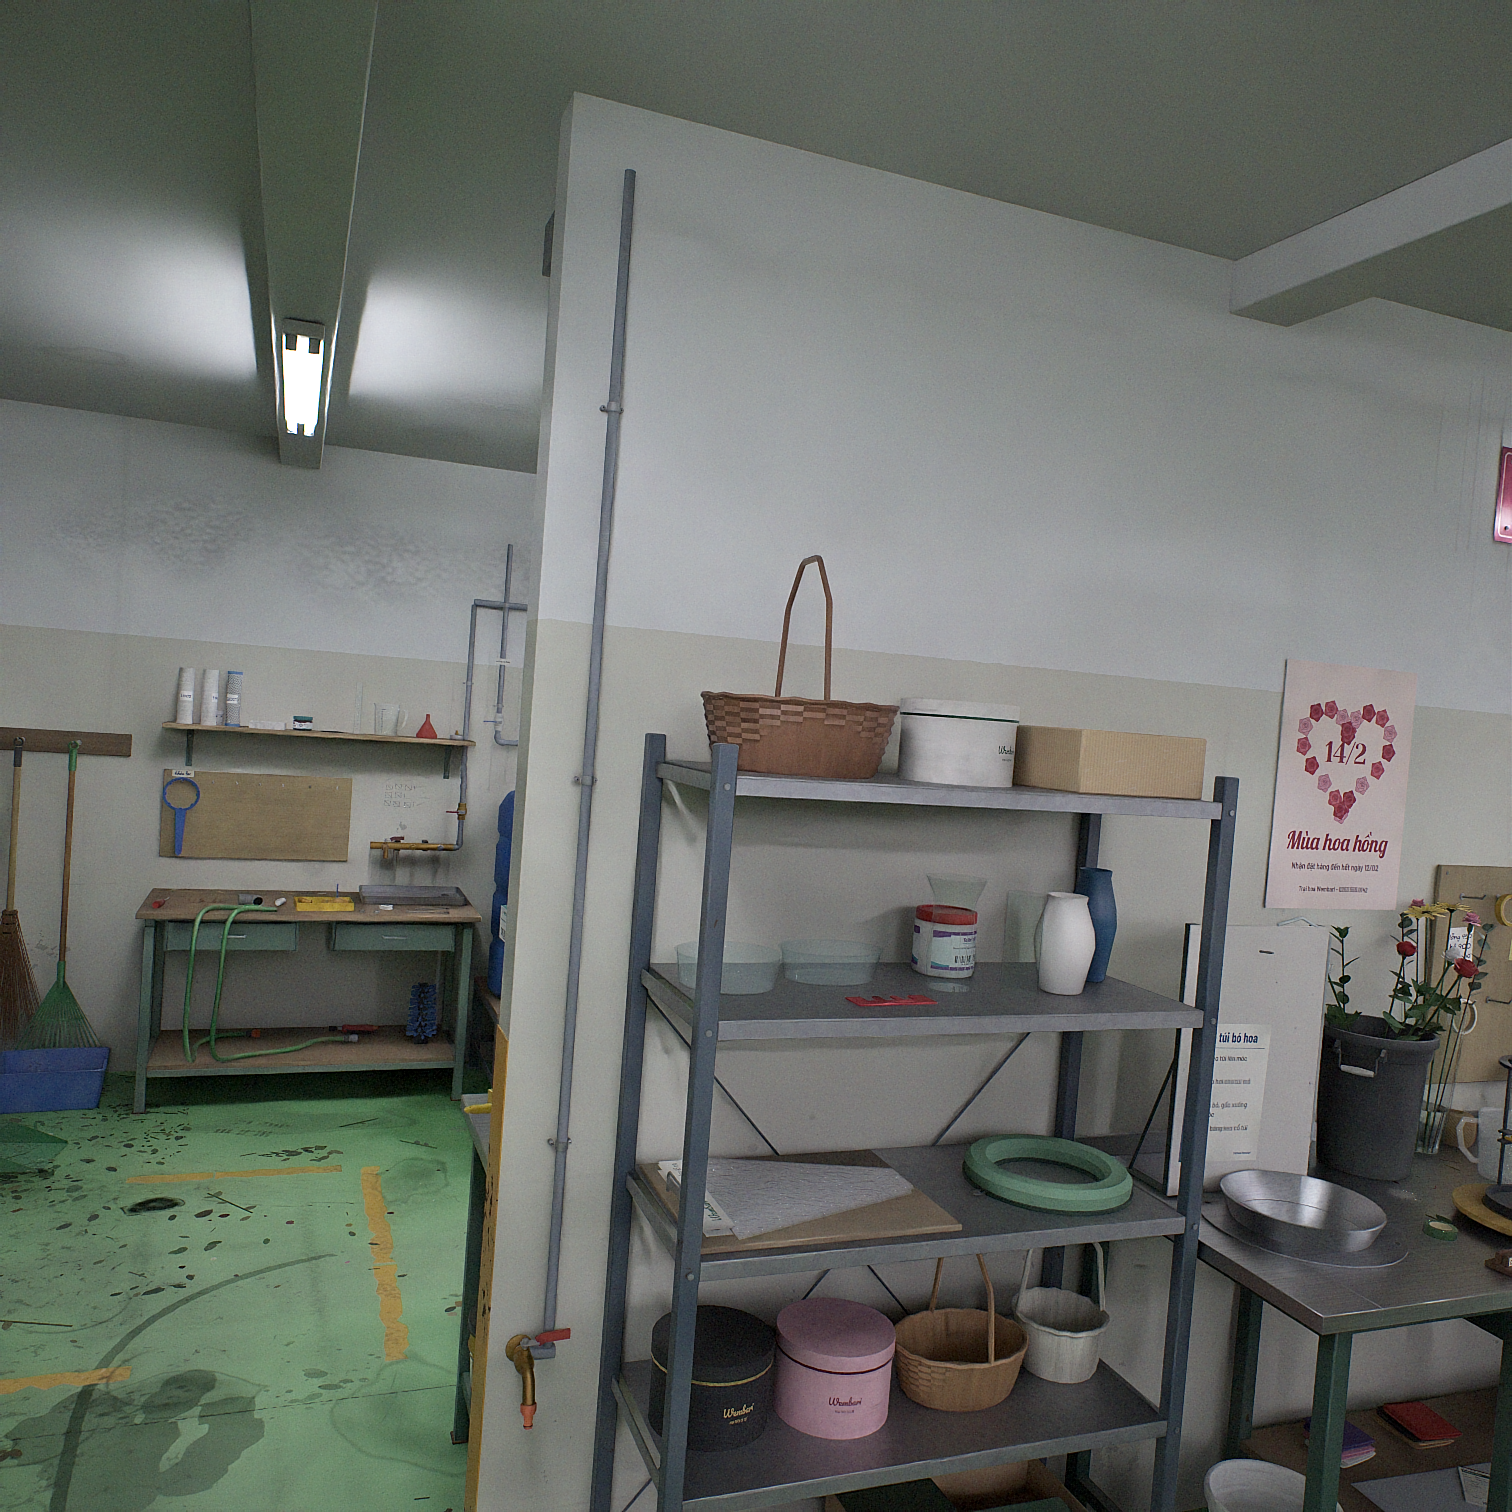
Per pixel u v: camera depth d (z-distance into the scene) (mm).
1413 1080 2767
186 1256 3881
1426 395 3032
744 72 2140
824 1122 2559
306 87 2065
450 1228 4228
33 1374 3177
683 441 2364
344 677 5856
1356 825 3028
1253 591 2877
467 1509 2418
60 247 3307
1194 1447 2969
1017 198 2561
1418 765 3097
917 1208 2262
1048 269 2629
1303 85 2047
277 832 5773
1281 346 2863
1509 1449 2303
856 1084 2581
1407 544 3039
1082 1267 2818
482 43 2110
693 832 2418
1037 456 2647
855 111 2247
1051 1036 2749
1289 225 2592
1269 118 2162
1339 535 2960
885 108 2228
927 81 2124
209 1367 3270
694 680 2400
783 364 2427
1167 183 2441
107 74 2321
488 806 6135
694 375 2364
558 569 2292
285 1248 3987
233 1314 3550
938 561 2576
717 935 1970
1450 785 3140
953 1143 2675
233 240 3155
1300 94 2076
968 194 2550
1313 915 3002
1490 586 3149
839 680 2511
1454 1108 3215
